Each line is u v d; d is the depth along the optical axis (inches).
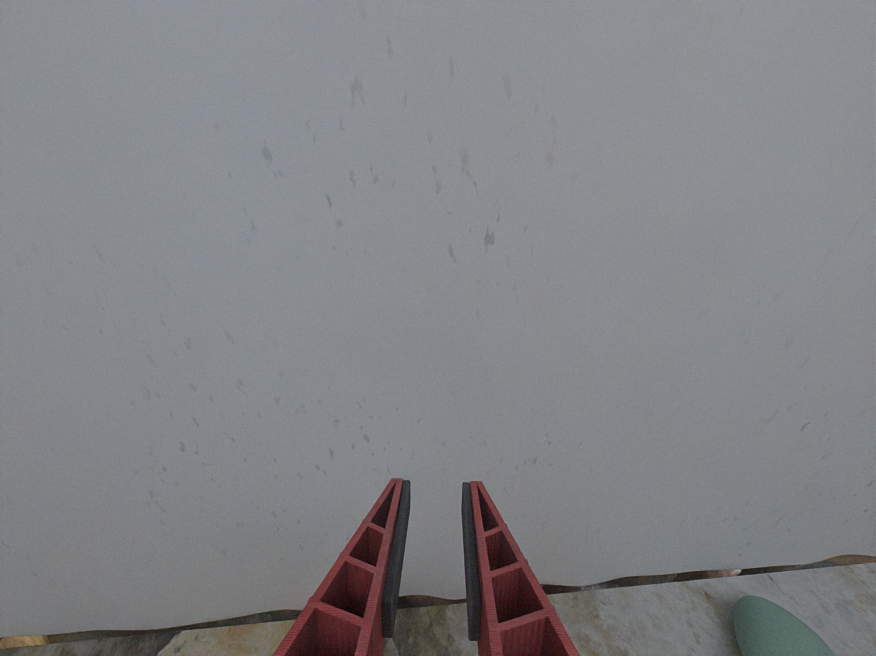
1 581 10.28
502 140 5.31
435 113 5.08
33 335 6.42
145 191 5.23
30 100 4.66
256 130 5.08
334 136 5.24
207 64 4.61
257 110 4.96
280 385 7.34
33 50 4.38
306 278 6.33
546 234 6.31
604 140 5.61
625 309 7.23
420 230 5.98
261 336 6.70
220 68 4.66
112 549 9.84
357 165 5.46
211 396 7.35
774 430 9.71
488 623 2.12
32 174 5.12
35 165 5.06
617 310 7.24
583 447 9.45
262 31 4.55
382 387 7.84
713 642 12.08
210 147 5.05
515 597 2.60
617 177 5.90
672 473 10.45
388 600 2.42
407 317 6.89
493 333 7.13
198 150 5.04
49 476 8.22
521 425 8.88
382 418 8.34
